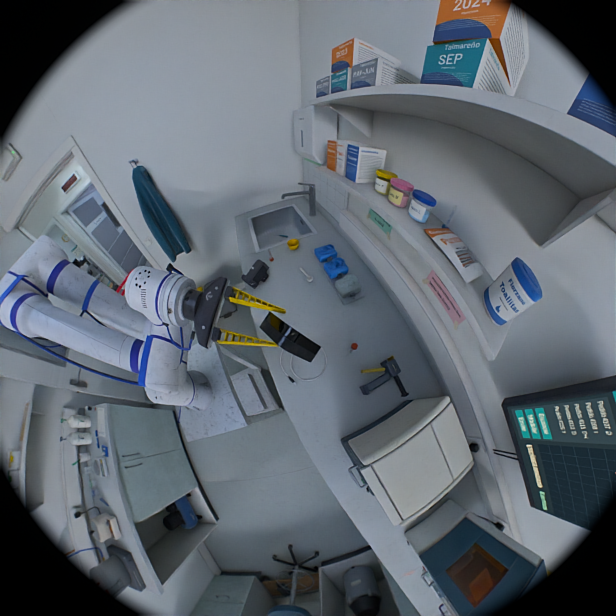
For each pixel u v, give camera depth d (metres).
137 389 0.896
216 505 0.584
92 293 0.170
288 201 1.222
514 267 0.131
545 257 0.098
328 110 0.386
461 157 0.184
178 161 0.536
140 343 0.224
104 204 0.865
